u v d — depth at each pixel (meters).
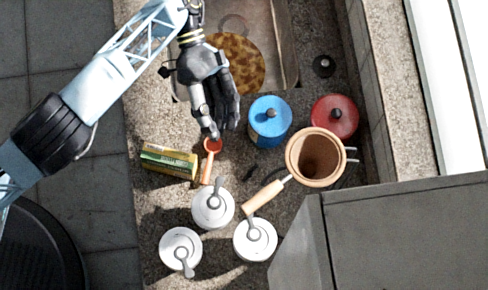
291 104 2.142
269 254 1.921
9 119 3.008
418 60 1.871
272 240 1.928
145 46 1.814
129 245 2.909
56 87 3.048
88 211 2.933
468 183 0.942
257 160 2.099
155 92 2.133
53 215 2.923
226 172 2.087
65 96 1.569
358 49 2.076
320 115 2.000
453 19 1.599
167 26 1.793
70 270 2.602
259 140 2.057
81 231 2.913
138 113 2.116
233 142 2.108
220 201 1.946
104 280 2.872
